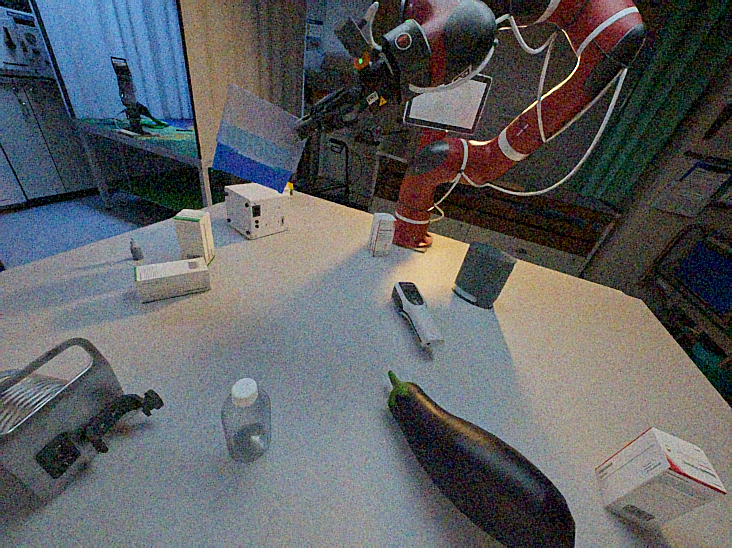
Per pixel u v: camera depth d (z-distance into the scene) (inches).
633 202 85.22
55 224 84.71
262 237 37.36
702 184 71.16
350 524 14.27
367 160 125.45
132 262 28.50
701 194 72.34
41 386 13.51
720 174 68.45
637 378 26.96
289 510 14.32
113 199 104.40
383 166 110.33
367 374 22.04
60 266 26.24
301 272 32.14
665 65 67.58
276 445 16.72
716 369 58.54
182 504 13.81
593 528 15.95
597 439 20.73
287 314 26.08
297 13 81.91
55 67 75.63
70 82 80.24
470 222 101.76
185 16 56.43
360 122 134.38
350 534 13.95
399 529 14.44
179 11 55.74
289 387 19.99
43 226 82.83
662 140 73.32
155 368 19.45
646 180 82.79
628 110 73.24
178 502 13.85
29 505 12.88
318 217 46.09
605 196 84.36
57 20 74.36
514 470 13.17
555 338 29.98
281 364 21.46
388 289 32.28
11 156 81.68
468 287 32.18
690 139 71.15
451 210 102.24
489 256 29.47
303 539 13.50
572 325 32.57
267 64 78.04
